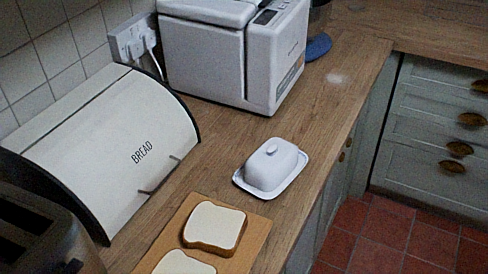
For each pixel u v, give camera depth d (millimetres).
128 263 822
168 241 838
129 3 1105
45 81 937
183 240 816
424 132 1700
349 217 2011
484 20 1579
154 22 1223
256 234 848
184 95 1244
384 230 1952
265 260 823
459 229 1952
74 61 995
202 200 917
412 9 1660
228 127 1130
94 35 1027
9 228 658
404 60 1546
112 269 813
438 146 1705
